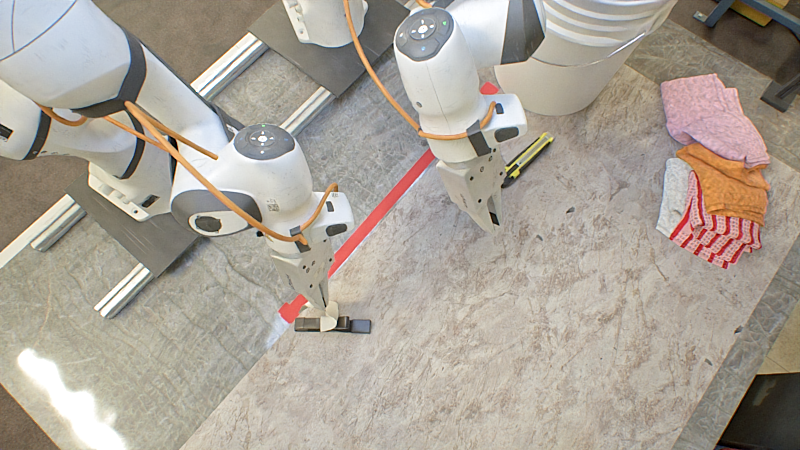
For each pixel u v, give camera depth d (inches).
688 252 40.43
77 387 37.09
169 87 23.51
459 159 25.40
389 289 39.41
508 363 37.58
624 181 42.46
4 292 39.41
